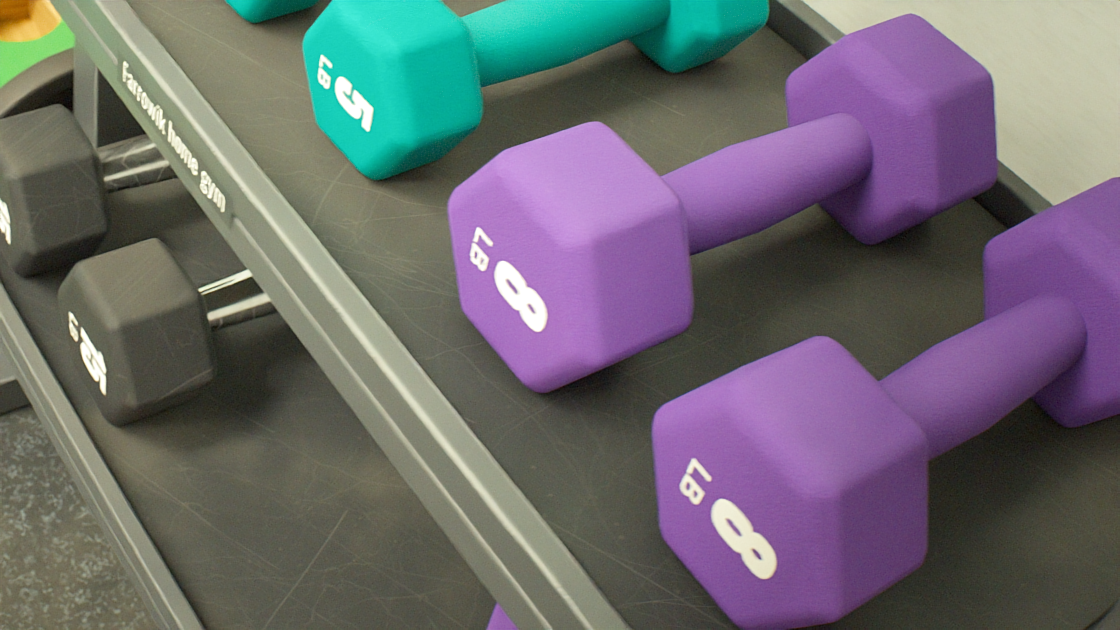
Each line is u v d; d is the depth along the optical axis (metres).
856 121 0.530
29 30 1.566
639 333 0.454
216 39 0.636
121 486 0.847
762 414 0.389
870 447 0.378
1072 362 0.454
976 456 0.470
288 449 0.874
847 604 0.377
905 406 0.421
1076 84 0.661
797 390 0.394
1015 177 0.567
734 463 0.397
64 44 1.462
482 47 0.568
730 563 0.408
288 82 0.615
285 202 0.538
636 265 0.450
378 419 0.491
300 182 0.567
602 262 0.444
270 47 0.633
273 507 0.841
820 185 0.514
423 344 0.505
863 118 0.528
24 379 0.915
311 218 0.552
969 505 0.454
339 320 0.499
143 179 0.986
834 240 0.554
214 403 0.900
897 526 0.382
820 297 0.529
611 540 0.443
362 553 0.818
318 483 0.855
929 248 0.552
